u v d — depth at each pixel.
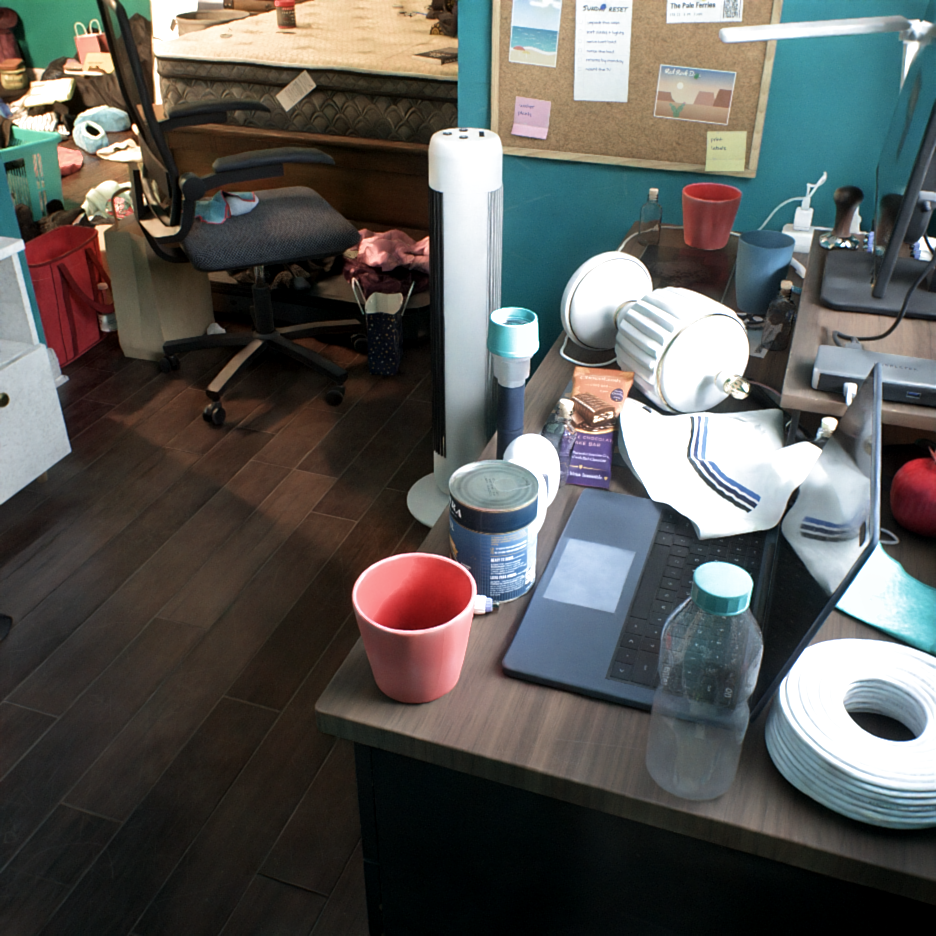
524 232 2.263
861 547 0.733
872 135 1.923
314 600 2.149
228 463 2.618
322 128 3.544
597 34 1.986
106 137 5.177
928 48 1.250
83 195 4.564
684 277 1.707
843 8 1.834
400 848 0.951
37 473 2.425
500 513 0.936
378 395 2.936
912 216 1.165
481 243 2.056
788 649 0.807
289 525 2.383
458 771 0.866
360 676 0.907
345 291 3.225
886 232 1.155
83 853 1.614
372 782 0.918
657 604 0.971
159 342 3.079
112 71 5.662
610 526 1.083
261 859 1.605
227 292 3.322
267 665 1.981
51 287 2.951
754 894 0.818
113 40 2.554
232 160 2.377
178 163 3.733
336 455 2.652
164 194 2.585
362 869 1.590
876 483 0.777
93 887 1.562
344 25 4.007
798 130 1.963
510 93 2.104
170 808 1.689
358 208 3.575
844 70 1.884
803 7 1.855
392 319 2.948
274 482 2.541
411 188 3.467
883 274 1.128
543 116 2.104
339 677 0.906
